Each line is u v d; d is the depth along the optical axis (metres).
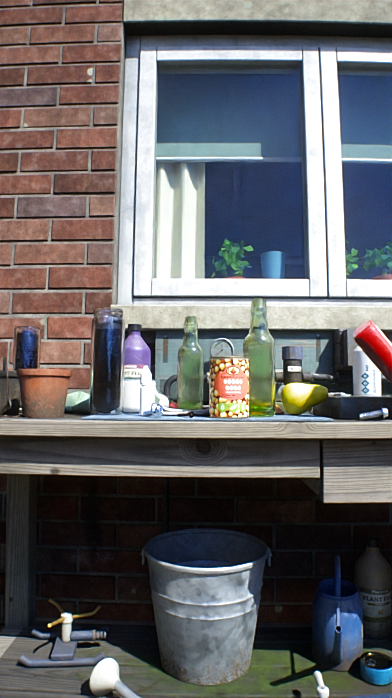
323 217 1.443
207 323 1.329
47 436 0.831
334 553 1.302
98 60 1.455
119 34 1.464
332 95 1.481
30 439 0.831
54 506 1.327
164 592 0.940
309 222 1.442
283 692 0.890
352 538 1.309
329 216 1.443
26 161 1.428
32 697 0.861
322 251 1.433
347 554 1.301
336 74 1.488
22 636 1.099
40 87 1.454
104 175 1.416
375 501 0.810
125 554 1.313
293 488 1.321
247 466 0.820
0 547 1.322
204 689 0.901
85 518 1.322
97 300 1.381
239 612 0.926
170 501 1.324
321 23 1.462
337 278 1.424
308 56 1.495
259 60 1.500
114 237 1.403
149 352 1.268
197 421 0.804
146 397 0.894
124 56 1.510
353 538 1.309
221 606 0.907
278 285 1.425
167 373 1.338
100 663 0.877
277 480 1.325
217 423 0.791
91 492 1.330
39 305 1.384
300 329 1.325
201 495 1.328
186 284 1.430
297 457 0.820
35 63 1.460
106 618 1.295
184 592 0.912
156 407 0.843
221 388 0.830
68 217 1.411
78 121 1.438
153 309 1.336
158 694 0.885
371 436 0.785
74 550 1.316
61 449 0.828
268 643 1.088
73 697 0.867
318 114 1.475
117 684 0.852
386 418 0.878
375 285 1.420
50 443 0.830
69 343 1.371
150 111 1.486
